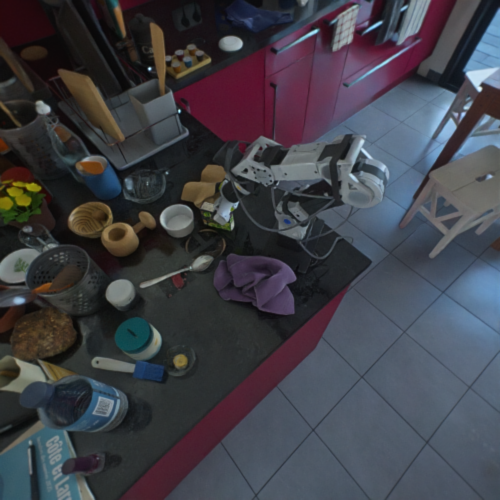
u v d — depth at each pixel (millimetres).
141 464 640
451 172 1635
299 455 1414
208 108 1484
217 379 713
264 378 1073
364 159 618
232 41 1406
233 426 1400
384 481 1370
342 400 1518
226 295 792
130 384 712
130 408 688
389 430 1458
